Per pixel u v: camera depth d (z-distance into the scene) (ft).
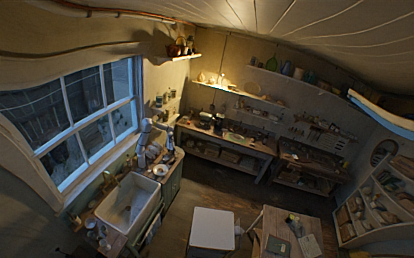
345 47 2.062
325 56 5.290
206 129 9.733
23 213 2.332
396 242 5.036
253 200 9.258
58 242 3.182
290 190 10.329
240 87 9.534
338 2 0.818
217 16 3.645
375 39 1.181
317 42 3.019
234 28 6.057
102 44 3.380
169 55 5.922
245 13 2.541
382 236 5.192
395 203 4.829
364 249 5.835
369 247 5.684
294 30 2.748
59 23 2.053
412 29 0.963
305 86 8.237
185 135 12.859
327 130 8.412
